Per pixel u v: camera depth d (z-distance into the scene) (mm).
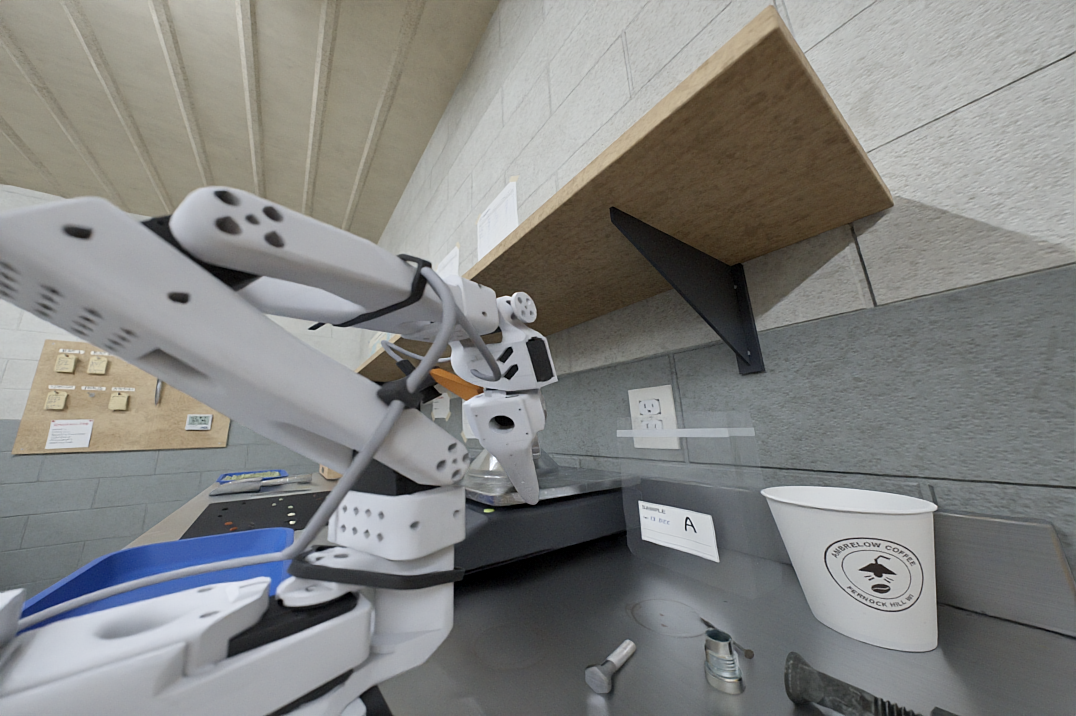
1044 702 167
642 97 576
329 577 113
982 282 271
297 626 103
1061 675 185
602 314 591
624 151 245
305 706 103
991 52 278
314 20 1151
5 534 1617
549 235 347
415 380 111
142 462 1911
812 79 196
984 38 282
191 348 84
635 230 316
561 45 792
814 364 352
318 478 1085
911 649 206
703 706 169
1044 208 251
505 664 203
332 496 99
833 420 336
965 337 275
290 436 130
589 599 278
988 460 260
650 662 202
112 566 333
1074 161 243
